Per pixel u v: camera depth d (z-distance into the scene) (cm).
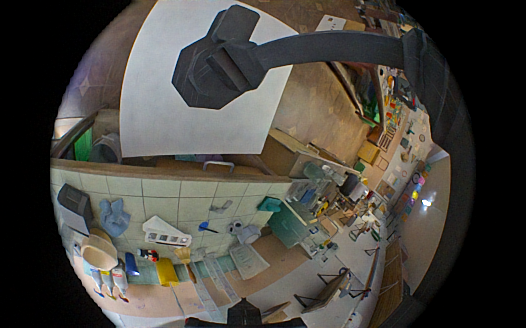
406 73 6.3
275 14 67.6
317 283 74.0
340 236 139.9
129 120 21.5
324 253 79.1
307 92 145.8
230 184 41.9
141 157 71.0
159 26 11.3
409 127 255.6
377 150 330.6
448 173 75.2
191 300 38.6
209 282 52.8
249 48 14.2
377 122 203.0
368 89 146.0
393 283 56.2
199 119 33.9
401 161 299.2
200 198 38.2
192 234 45.1
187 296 39.5
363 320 36.9
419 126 230.4
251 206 54.8
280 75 38.3
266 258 83.2
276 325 9.4
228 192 43.3
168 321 21.1
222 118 37.6
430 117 5.3
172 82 23.3
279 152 73.9
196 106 30.6
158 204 30.5
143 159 72.7
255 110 41.9
